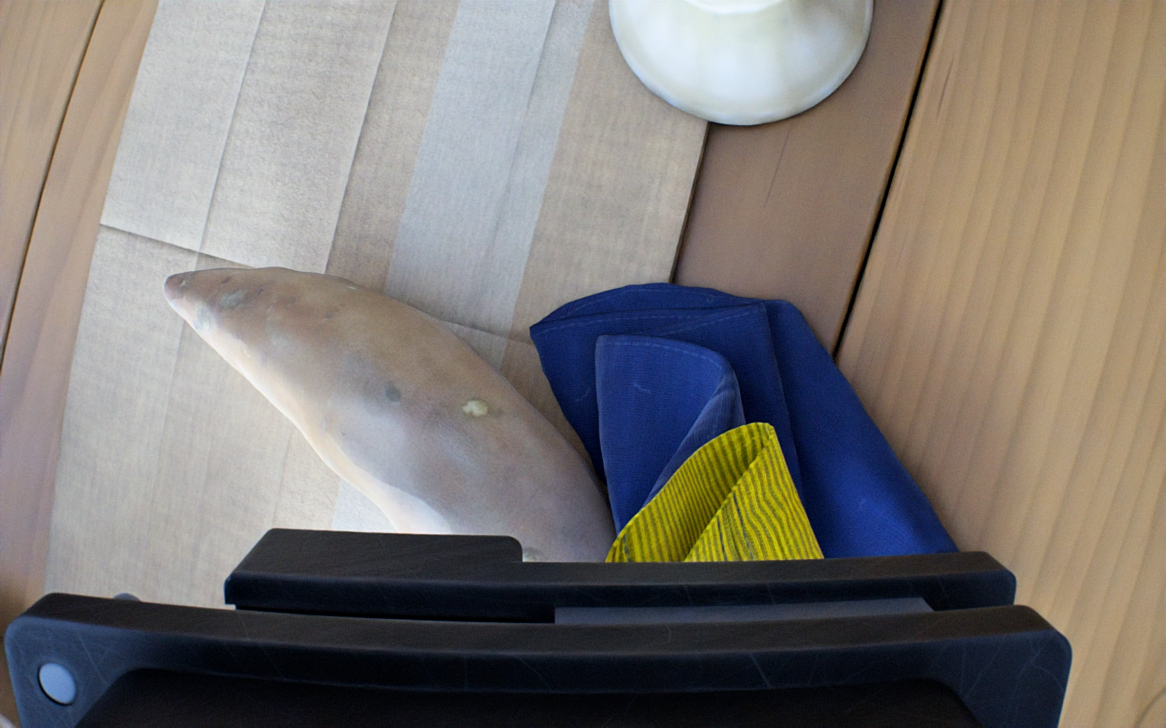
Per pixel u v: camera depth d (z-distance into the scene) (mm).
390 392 268
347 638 85
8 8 409
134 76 376
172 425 358
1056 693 86
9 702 353
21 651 83
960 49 277
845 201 288
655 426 279
